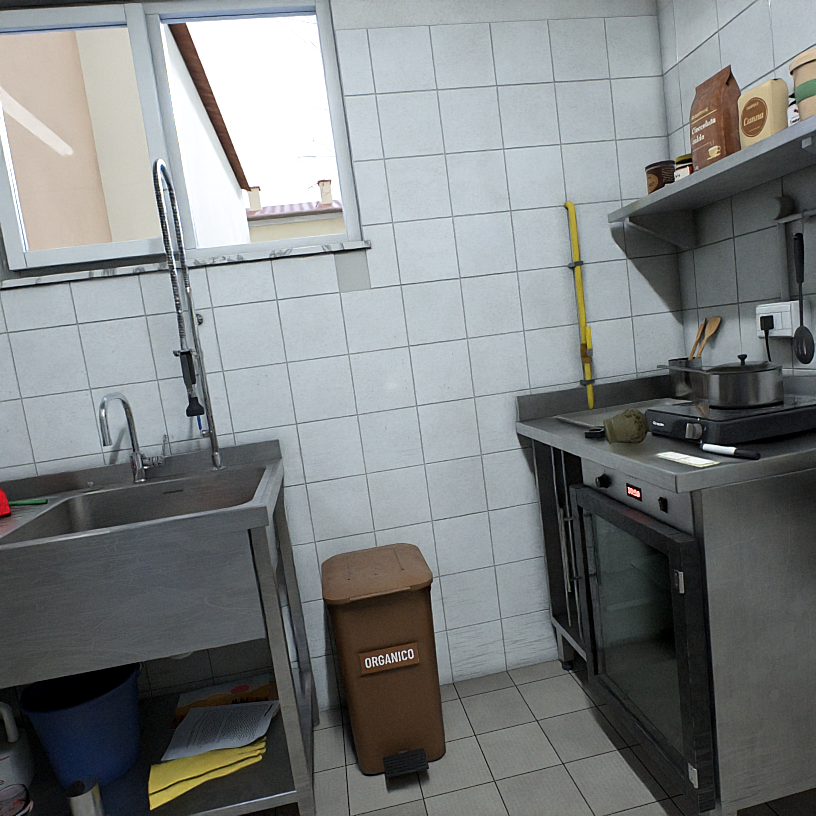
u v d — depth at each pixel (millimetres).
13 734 1498
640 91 1990
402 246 1911
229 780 1452
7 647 1236
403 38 1848
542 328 2017
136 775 1513
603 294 2039
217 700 1791
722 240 1839
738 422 1243
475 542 2051
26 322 1752
